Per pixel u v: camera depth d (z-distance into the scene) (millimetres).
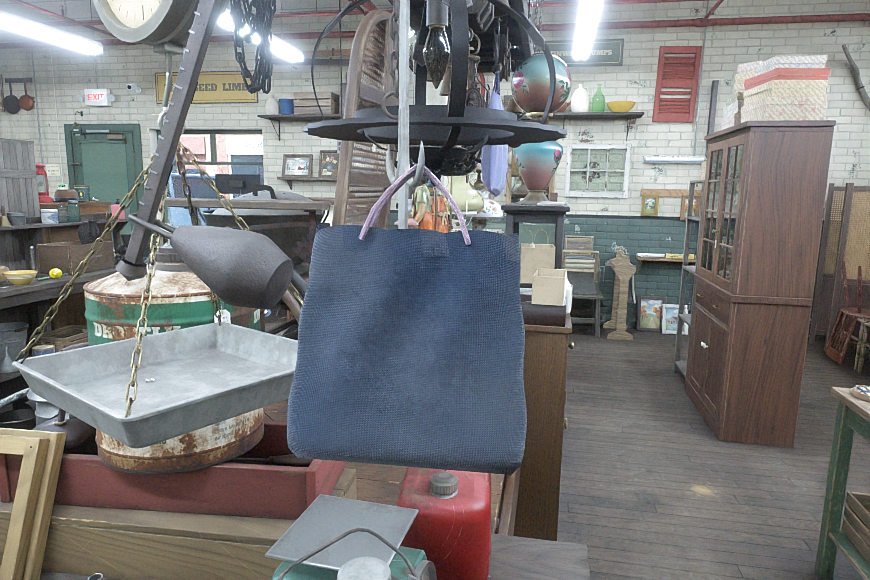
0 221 4251
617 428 3730
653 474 3129
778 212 3297
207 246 405
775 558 2423
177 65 6988
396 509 888
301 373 627
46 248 4374
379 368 615
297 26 6640
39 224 4528
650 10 5940
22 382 4401
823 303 5874
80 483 1075
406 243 616
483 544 958
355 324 615
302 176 6828
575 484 3008
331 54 6539
